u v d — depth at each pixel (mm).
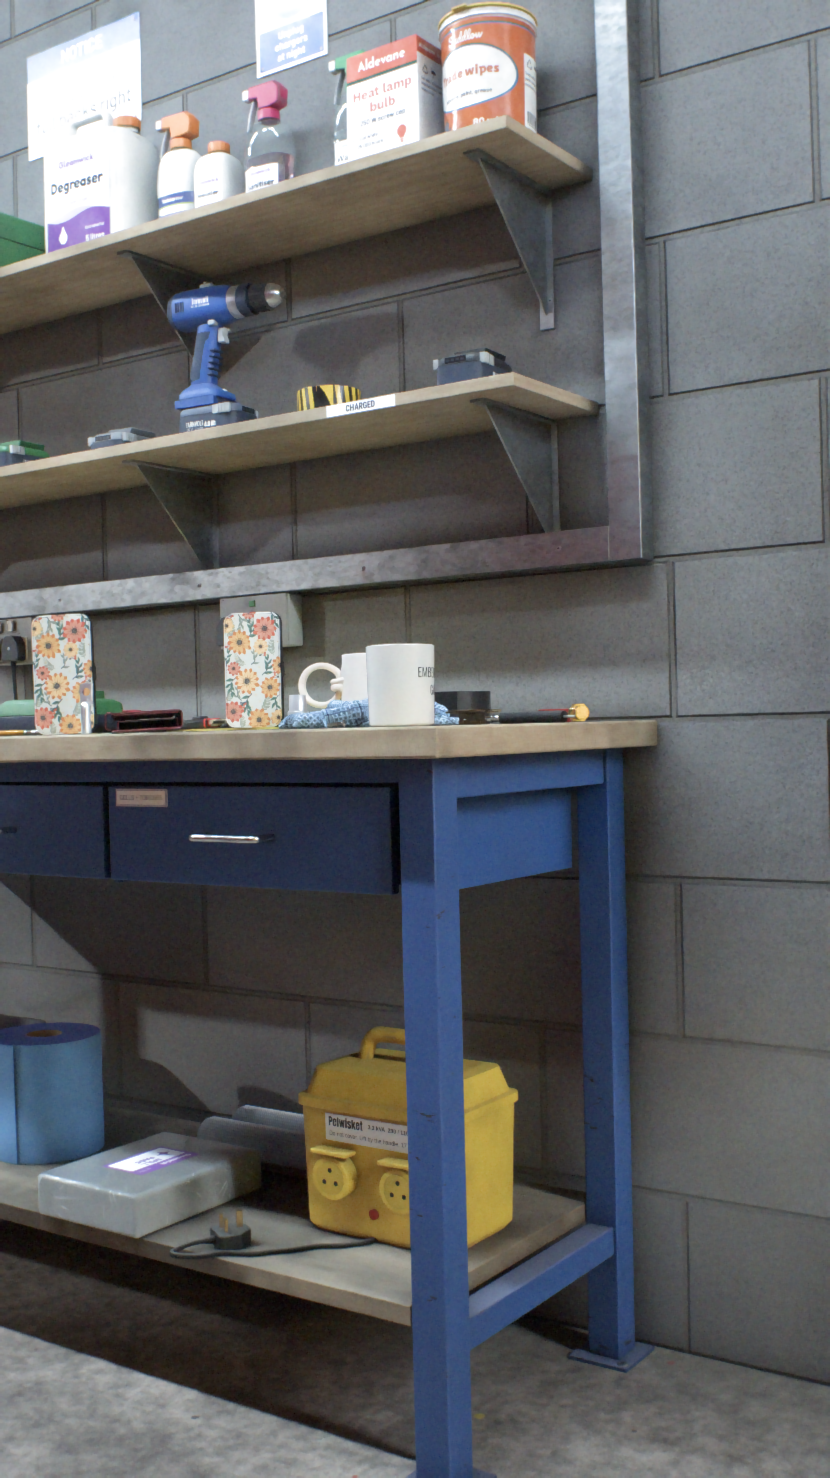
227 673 2167
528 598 2196
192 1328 2211
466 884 1847
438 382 2061
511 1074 2232
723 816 2027
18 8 2814
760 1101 2005
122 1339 2175
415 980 1707
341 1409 1934
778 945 1986
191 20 2557
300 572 2393
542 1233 1977
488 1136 1933
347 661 2124
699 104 2020
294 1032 2475
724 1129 2036
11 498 2736
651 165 2064
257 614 2156
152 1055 2668
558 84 2146
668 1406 1916
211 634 2561
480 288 2231
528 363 2186
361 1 2346
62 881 2793
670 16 2041
